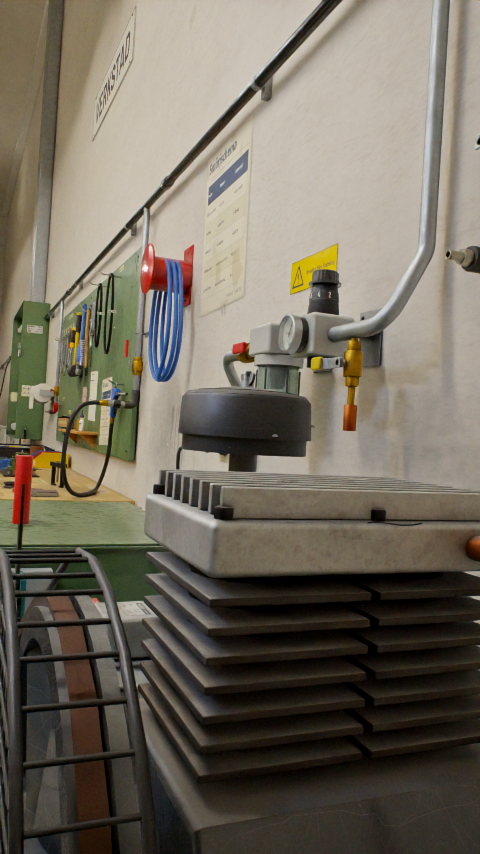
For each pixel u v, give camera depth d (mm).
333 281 970
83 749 304
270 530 377
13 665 296
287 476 509
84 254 3636
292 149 1319
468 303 830
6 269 11102
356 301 1069
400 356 953
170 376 1830
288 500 388
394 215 987
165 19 2310
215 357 1651
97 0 3750
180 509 420
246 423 552
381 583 435
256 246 1456
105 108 3272
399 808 392
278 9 1423
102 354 2864
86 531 1541
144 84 2547
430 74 862
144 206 2257
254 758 391
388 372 977
